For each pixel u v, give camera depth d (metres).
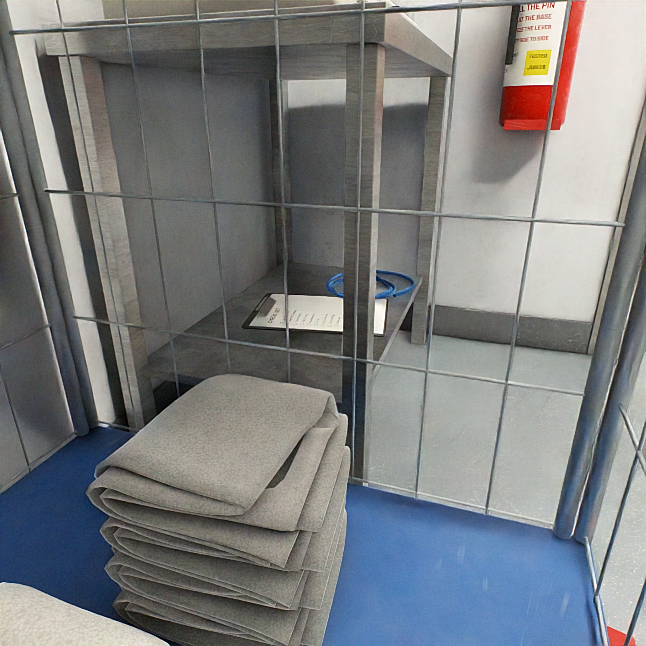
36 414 0.815
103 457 0.781
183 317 1.180
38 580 0.579
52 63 0.764
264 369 0.936
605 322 0.515
